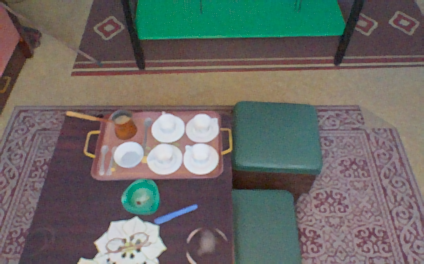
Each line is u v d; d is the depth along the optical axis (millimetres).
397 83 2222
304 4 2319
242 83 2219
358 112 2076
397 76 2258
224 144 1233
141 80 2232
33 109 2083
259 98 2146
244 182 1535
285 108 1558
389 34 2493
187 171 1165
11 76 2137
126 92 2172
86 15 2619
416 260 1579
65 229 1053
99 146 1212
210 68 2290
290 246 1203
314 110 1557
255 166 1399
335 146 1936
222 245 1026
